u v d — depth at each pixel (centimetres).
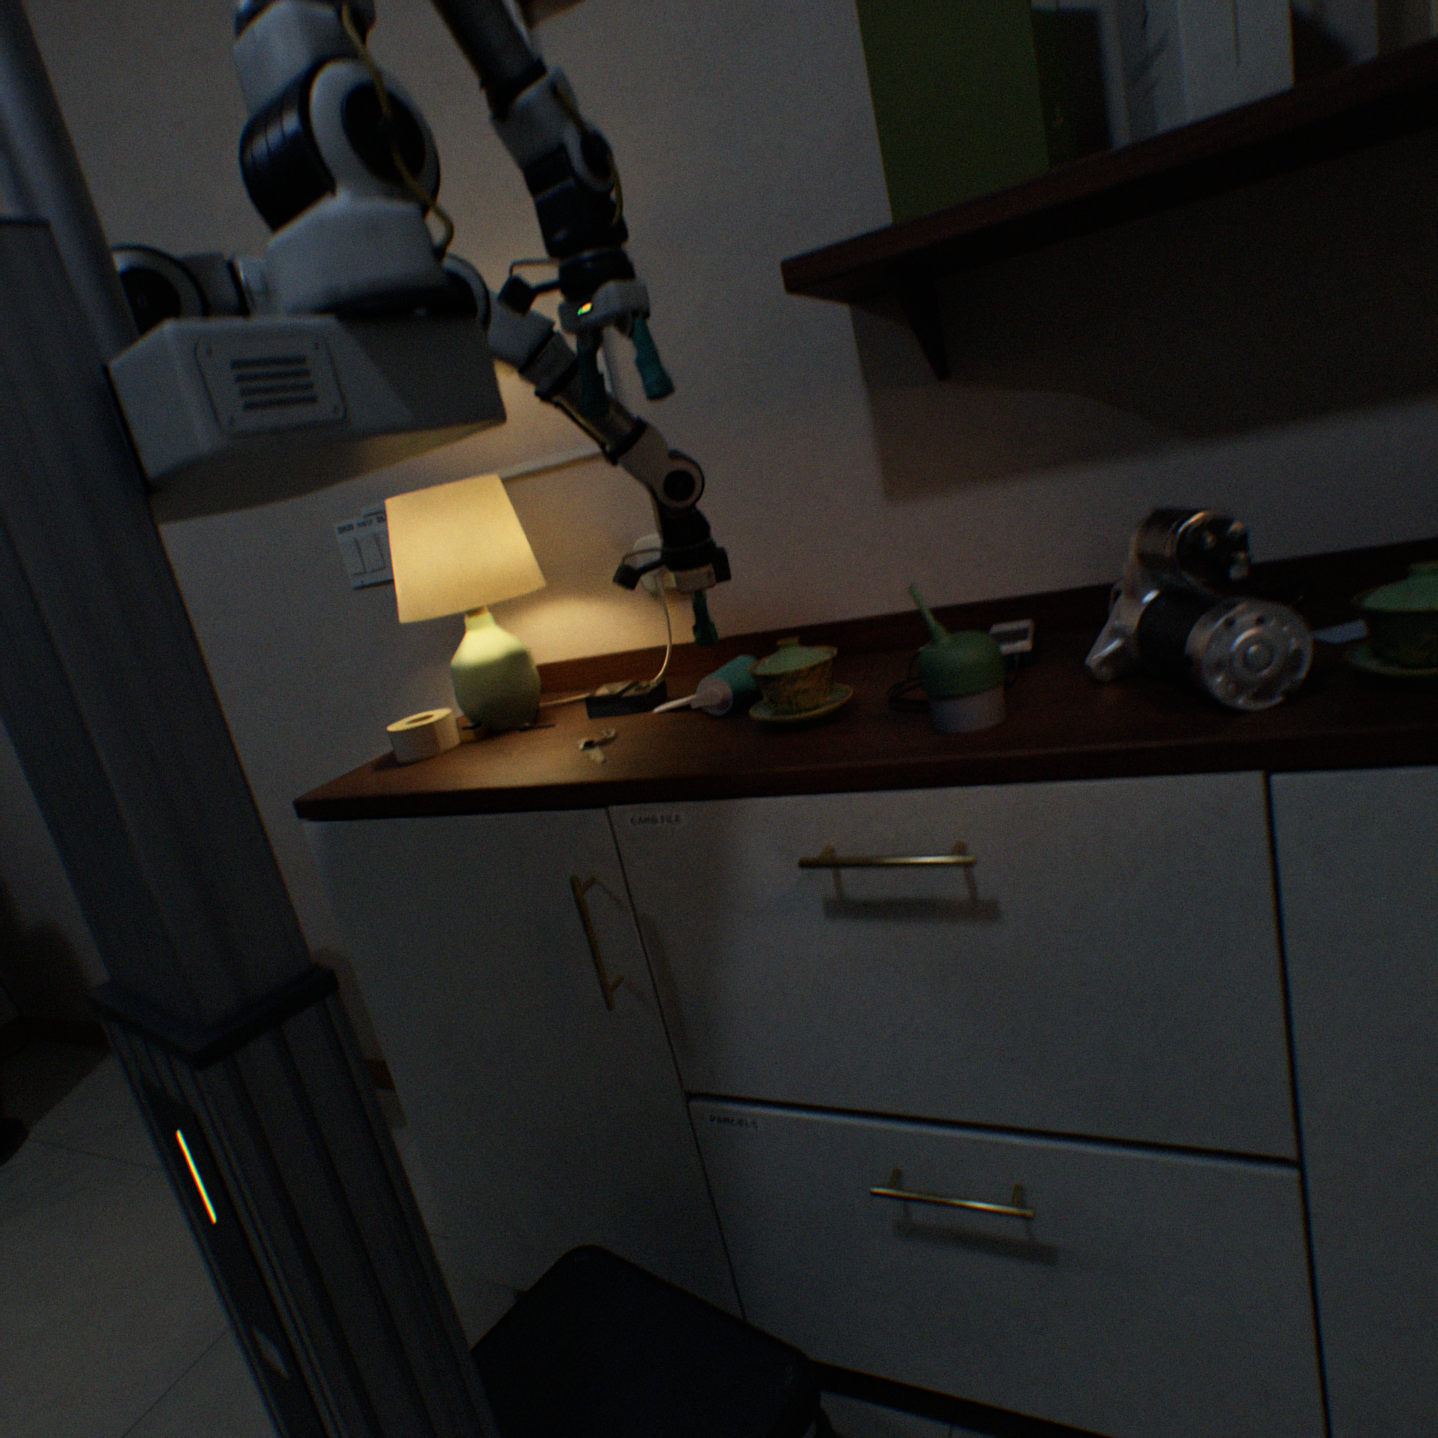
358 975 134.3
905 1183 103.8
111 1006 72.7
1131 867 82.3
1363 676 81.7
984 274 114.7
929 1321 108.6
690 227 128.1
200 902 64.3
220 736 65.5
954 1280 105.1
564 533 152.0
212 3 149.4
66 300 58.8
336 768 193.0
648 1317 113.0
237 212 160.1
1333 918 76.5
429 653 172.4
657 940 108.1
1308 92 78.7
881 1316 111.6
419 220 61.4
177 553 193.8
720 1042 108.9
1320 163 98.1
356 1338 70.8
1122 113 103.9
